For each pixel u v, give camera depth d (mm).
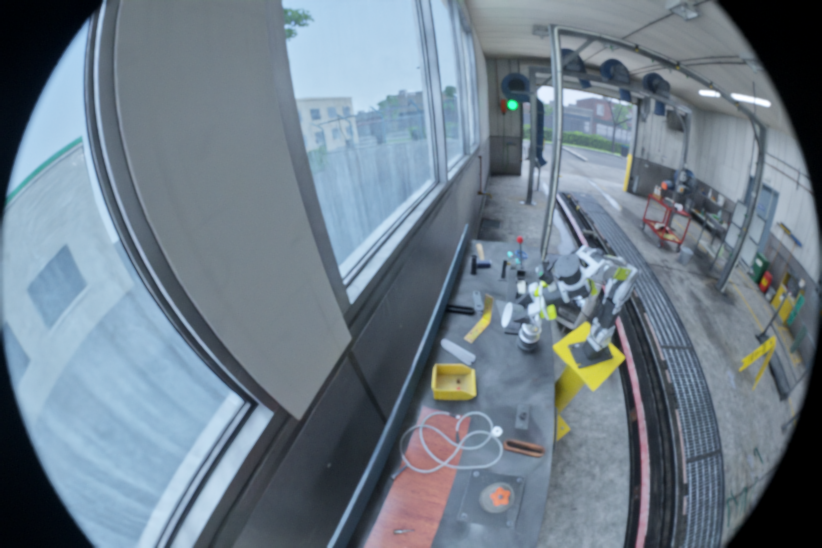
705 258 2340
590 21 1488
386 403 987
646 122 3682
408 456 631
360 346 726
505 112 5385
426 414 745
